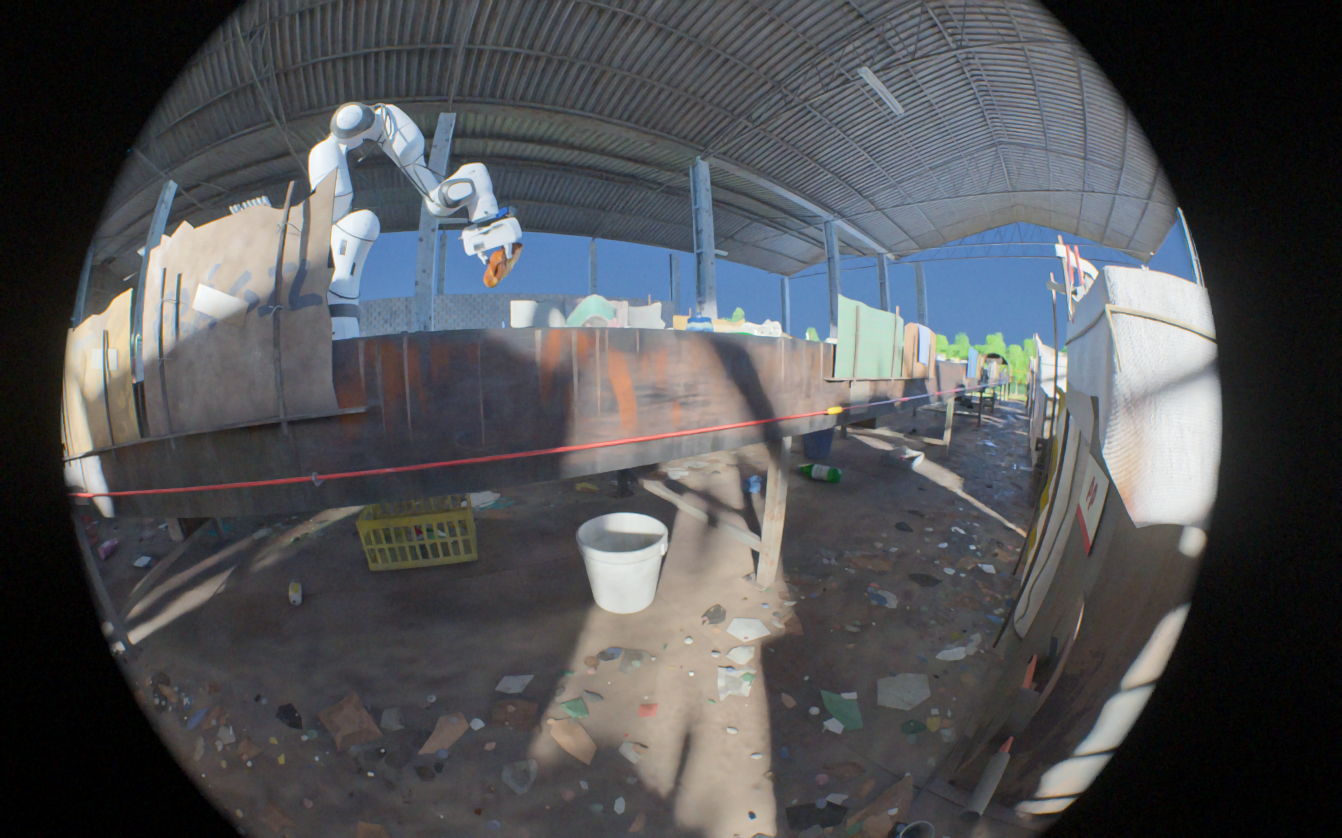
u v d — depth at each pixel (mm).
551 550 1464
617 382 751
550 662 819
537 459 687
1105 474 208
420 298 5684
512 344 633
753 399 961
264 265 342
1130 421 105
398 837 190
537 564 1345
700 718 629
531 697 684
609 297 16222
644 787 443
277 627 622
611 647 894
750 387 949
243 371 358
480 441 627
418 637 828
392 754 400
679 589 1183
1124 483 109
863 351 1206
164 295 185
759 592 1126
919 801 231
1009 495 1489
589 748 543
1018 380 34018
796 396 1060
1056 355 653
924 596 904
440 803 320
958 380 2398
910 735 416
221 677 275
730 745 539
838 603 993
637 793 428
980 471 2009
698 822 348
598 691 724
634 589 1015
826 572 1190
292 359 416
